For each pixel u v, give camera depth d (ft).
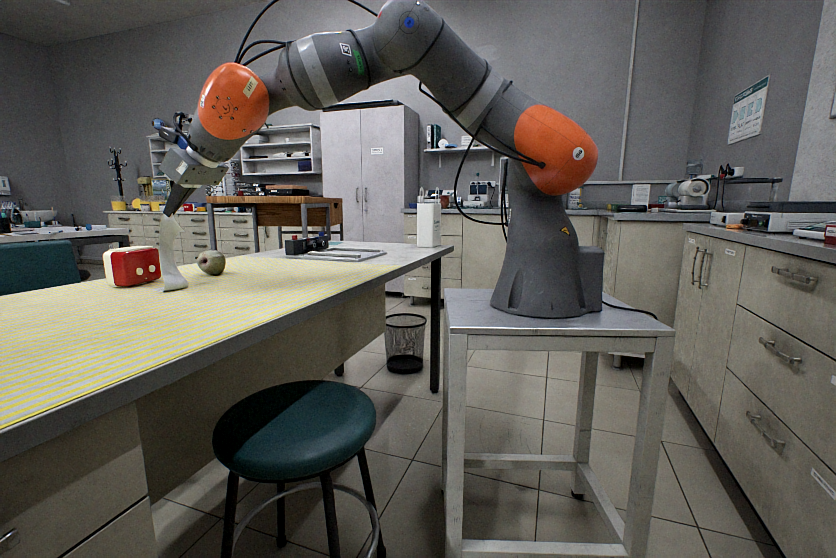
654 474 2.876
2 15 15.240
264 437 2.444
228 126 2.670
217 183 3.145
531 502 4.158
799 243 3.161
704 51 9.875
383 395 6.448
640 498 2.917
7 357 1.734
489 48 11.877
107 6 14.522
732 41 8.213
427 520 3.921
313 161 13.915
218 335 2.022
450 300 3.448
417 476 4.548
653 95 10.695
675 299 6.835
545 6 11.184
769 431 3.487
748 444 3.827
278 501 3.453
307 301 2.713
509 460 4.143
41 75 18.169
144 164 17.521
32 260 4.146
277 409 2.759
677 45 10.324
